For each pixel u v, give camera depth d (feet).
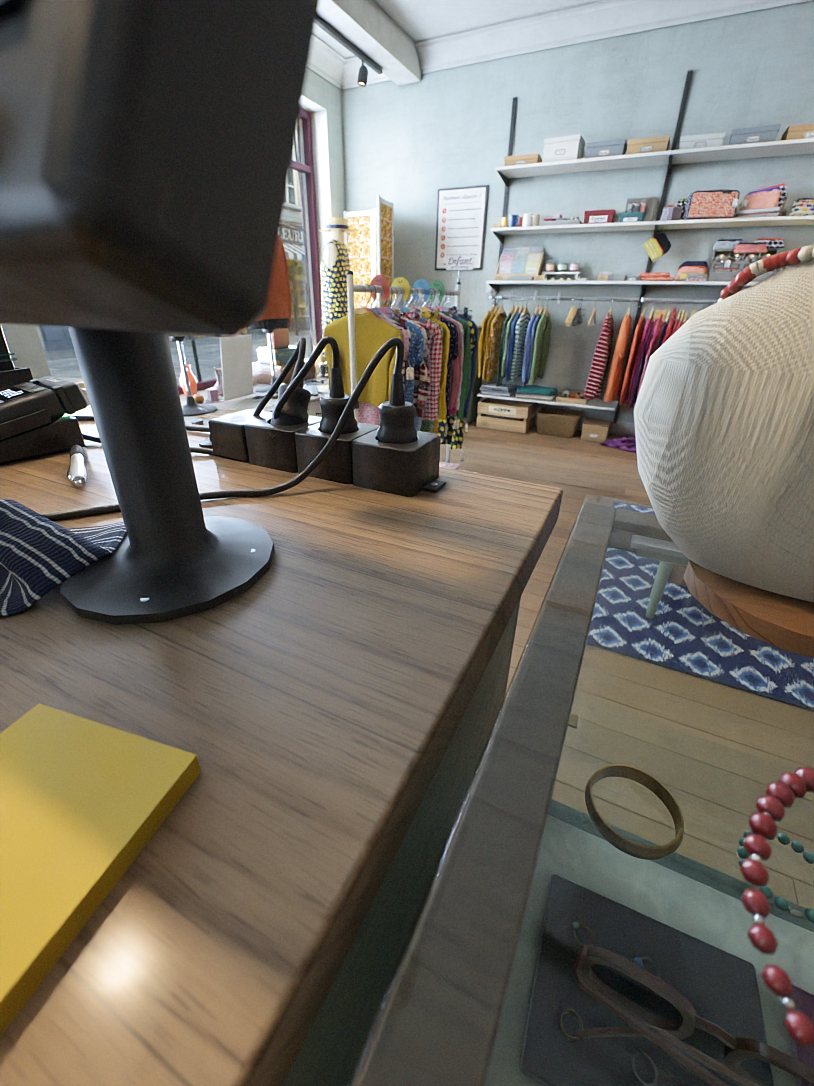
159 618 0.796
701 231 10.950
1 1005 0.344
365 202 14.207
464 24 10.838
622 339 11.059
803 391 0.631
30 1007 0.361
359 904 0.479
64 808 0.477
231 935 0.407
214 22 0.217
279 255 10.789
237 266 0.260
